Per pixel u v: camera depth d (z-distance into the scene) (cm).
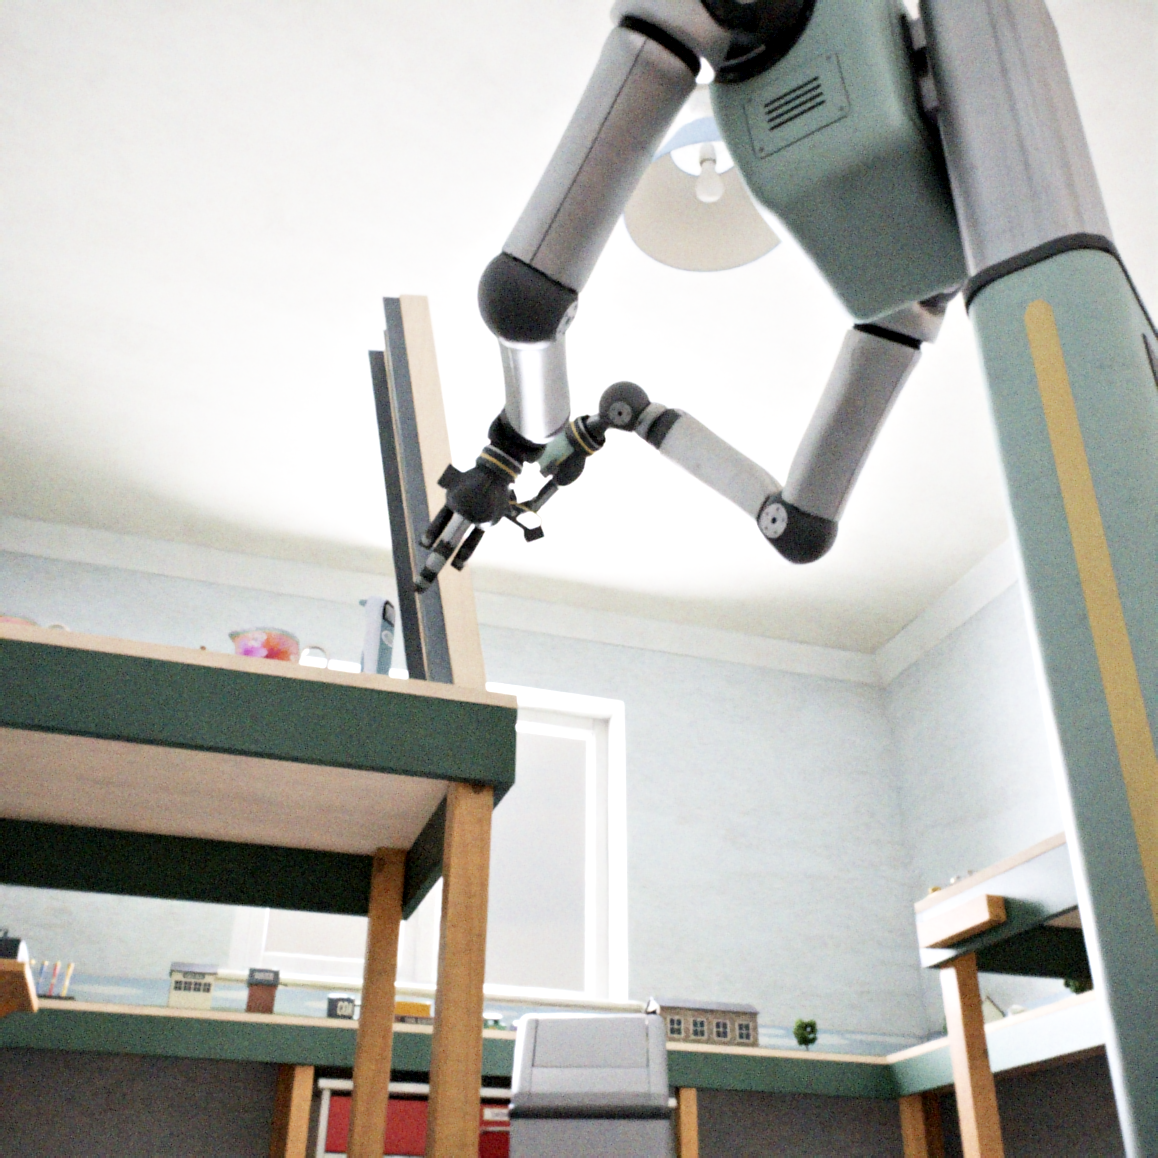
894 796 457.5
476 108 260.5
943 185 118.6
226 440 361.4
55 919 353.2
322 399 344.6
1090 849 77.0
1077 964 222.9
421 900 182.3
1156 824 74.9
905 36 123.0
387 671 153.8
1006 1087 374.8
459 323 317.5
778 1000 407.0
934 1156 388.9
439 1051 127.3
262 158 272.4
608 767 445.5
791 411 347.4
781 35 118.9
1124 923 73.8
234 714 135.1
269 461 370.2
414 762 138.8
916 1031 416.6
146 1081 341.1
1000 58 109.6
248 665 138.2
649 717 441.9
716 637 459.8
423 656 205.5
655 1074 285.2
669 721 443.6
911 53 121.5
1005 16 111.6
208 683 135.9
